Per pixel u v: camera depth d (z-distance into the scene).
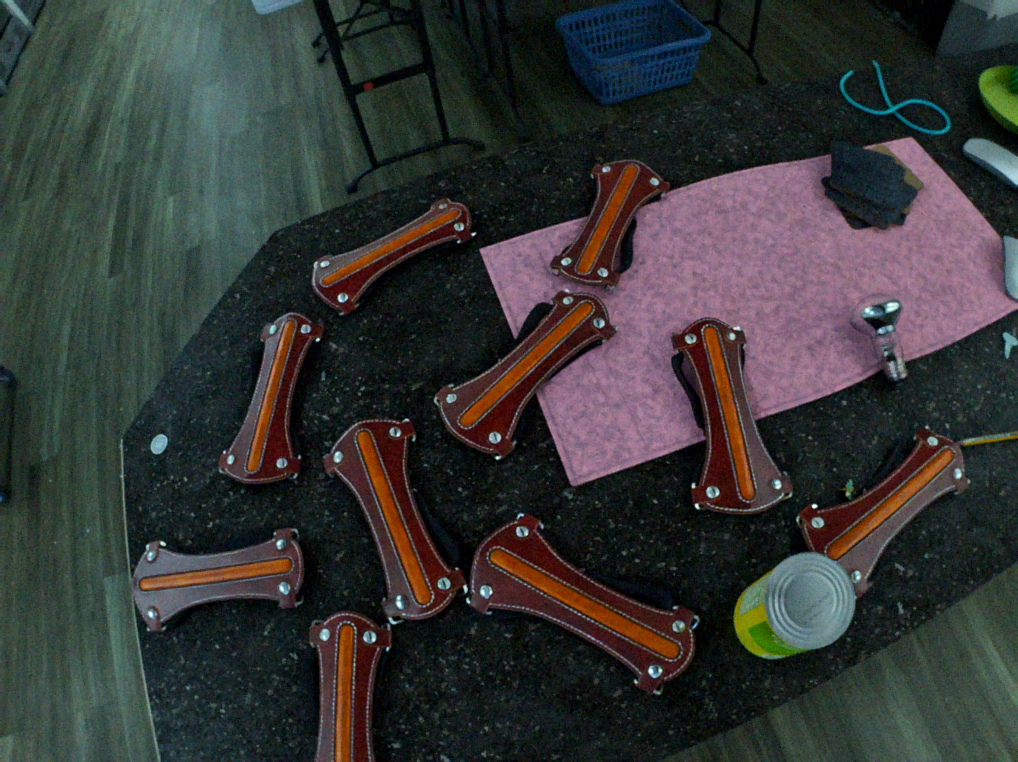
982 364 0.602
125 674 1.395
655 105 2.223
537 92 2.323
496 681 0.514
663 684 0.497
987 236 0.683
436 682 0.518
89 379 1.893
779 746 1.189
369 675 0.511
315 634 0.534
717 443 0.578
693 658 0.505
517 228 0.757
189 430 0.669
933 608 0.490
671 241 0.719
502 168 0.813
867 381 0.611
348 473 0.609
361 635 0.526
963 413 0.578
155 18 3.368
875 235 0.698
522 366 0.634
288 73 2.639
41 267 2.239
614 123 0.838
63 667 1.408
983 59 0.882
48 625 1.472
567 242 0.733
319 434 0.649
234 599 0.566
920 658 1.226
